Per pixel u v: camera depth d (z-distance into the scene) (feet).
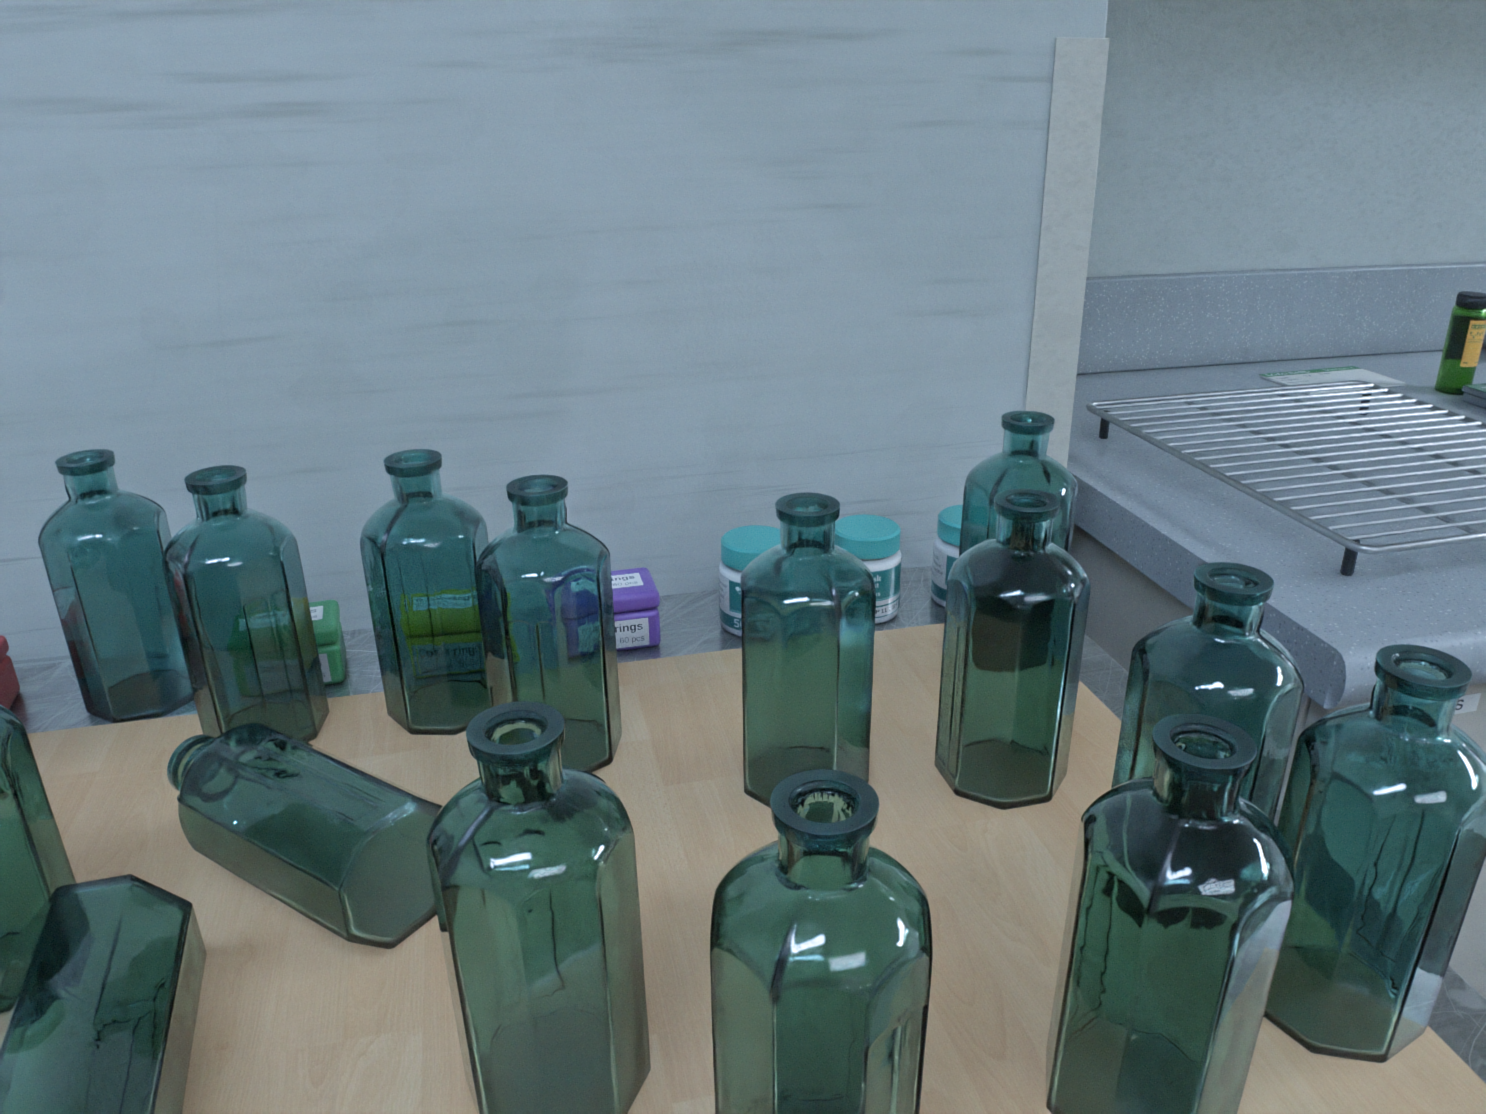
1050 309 2.619
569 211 2.287
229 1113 1.280
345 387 2.320
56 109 1.997
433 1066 1.346
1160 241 3.801
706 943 1.539
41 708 2.140
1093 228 3.725
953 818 1.791
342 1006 1.435
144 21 1.976
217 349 2.230
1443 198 3.995
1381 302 4.031
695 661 2.276
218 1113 1.280
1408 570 2.347
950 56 2.339
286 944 1.539
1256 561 2.399
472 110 2.168
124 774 1.919
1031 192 2.500
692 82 2.242
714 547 2.665
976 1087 1.311
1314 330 4.010
